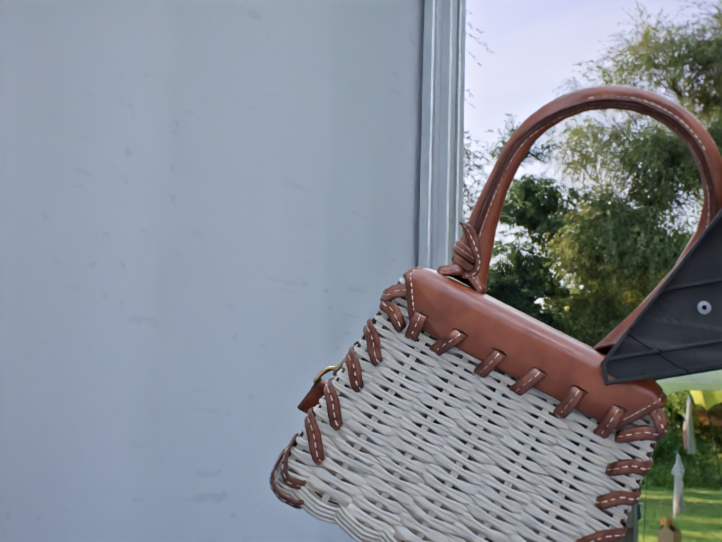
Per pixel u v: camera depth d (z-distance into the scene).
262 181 0.782
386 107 0.950
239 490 0.738
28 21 0.594
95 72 0.653
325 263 0.838
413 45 0.991
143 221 0.668
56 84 0.620
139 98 0.675
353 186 0.893
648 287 36.888
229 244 0.753
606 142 37.600
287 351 0.788
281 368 0.781
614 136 36.419
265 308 0.771
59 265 0.620
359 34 0.919
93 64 0.652
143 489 0.651
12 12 0.583
